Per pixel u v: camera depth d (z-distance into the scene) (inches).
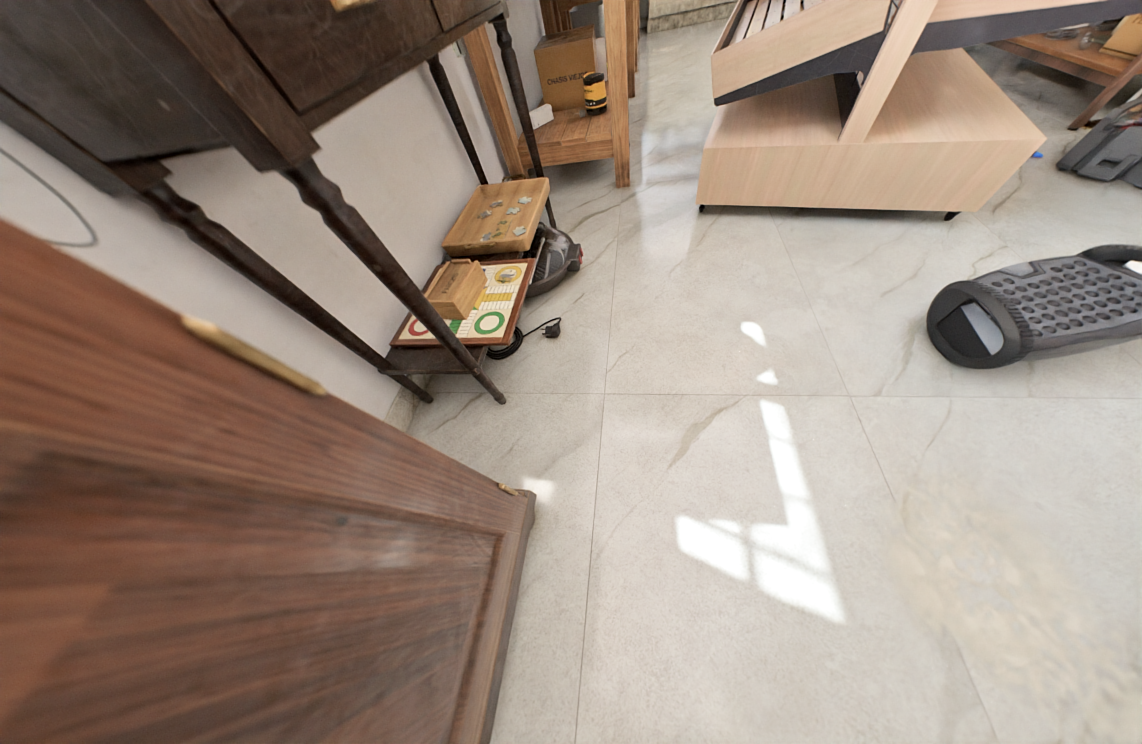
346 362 25.88
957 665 17.16
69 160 12.63
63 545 4.19
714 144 38.14
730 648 18.95
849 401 26.56
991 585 18.76
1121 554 18.67
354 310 26.57
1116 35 41.28
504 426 30.42
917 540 20.52
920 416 24.97
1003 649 17.20
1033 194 37.63
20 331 3.80
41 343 3.93
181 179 16.59
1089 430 22.60
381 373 27.94
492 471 27.92
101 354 4.37
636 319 35.91
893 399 26.08
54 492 4.17
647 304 37.03
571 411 30.22
